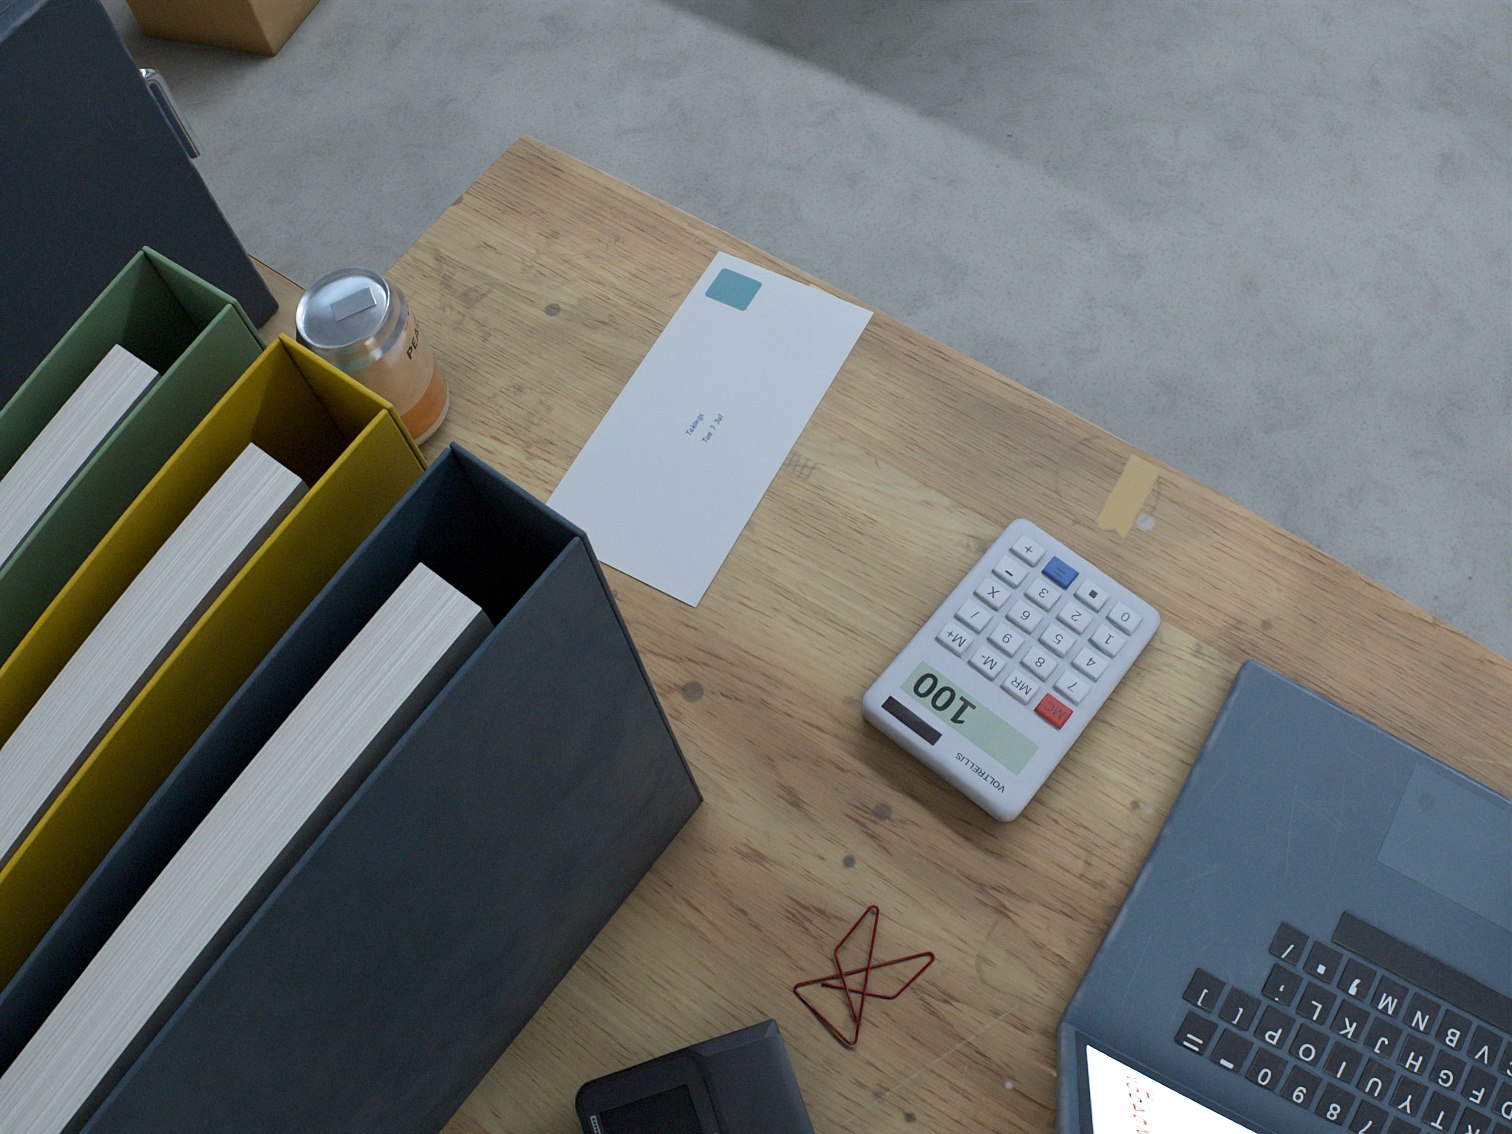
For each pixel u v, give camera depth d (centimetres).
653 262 80.1
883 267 172.4
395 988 42.2
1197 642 68.0
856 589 69.8
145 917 32.2
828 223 176.0
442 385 72.9
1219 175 179.7
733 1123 52.3
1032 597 67.7
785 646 68.4
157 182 77.6
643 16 196.6
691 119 185.7
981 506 72.0
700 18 196.0
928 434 74.1
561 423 74.9
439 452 74.2
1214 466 157.9
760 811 64.4
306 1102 40.6
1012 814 62.3
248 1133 37.6
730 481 72.9
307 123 188.6
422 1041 47.7
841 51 191.8
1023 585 68.2
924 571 70.3
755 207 177.6
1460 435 159.5
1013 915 61.8
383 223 178.4
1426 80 189.9
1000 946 61.1
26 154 66.7
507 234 81.5
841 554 70.8
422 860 38.5
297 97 191.5
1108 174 179.7
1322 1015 57.1
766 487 72.7
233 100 192.1
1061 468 73.0
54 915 34.5
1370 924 59.0
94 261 76.0
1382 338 166.5
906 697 65.1
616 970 60.8
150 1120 31.2
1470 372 164.0
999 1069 58.4
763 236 175.2
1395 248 173.7
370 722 34.8
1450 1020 56.5
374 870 35.9
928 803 64.5
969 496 72.3
